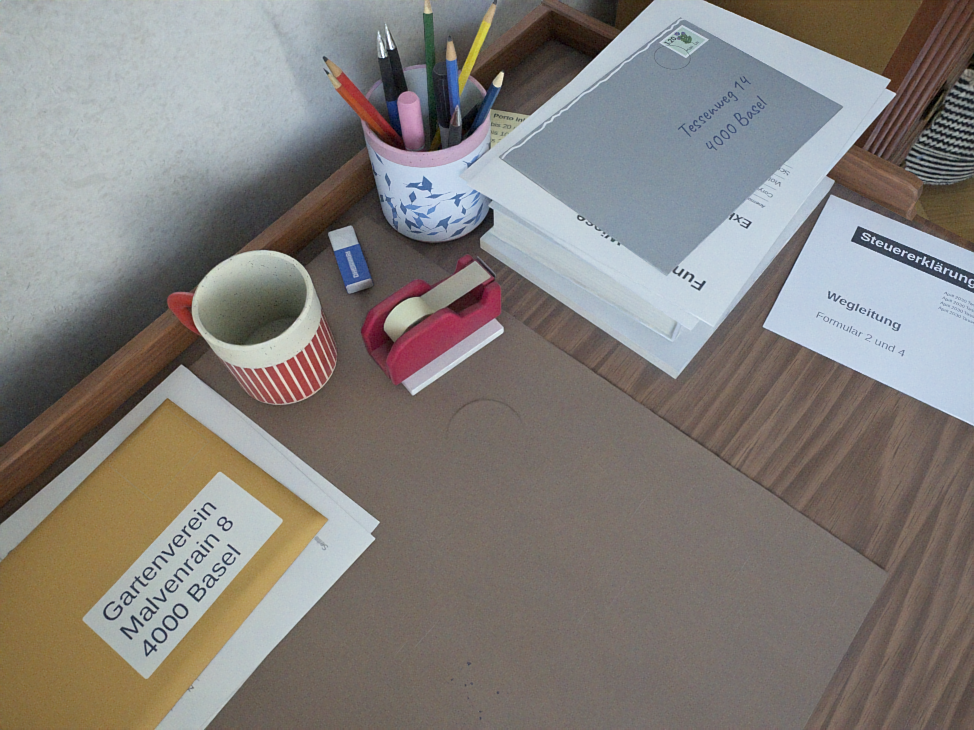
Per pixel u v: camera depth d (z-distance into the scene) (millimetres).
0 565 478
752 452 517
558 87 702
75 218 529
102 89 489
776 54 593
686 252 495
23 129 462
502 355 556
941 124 1432
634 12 890
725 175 529
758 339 561
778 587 469
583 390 540
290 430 528
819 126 551
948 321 565
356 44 656
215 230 649
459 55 791
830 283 584
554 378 546
